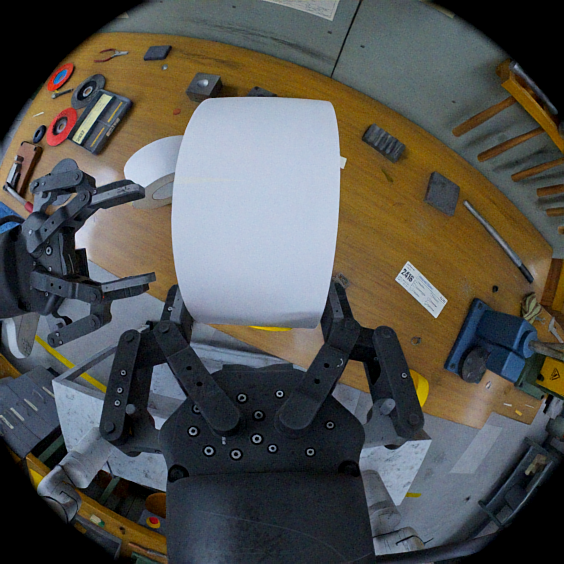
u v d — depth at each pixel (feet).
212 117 0.396
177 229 0.395
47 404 3.607
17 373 3.983
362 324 2.027
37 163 1.687
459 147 1.876
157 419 2.100
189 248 0.408
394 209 1.960
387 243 1.981
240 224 0.395
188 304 0.484
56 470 1.258
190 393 0.343
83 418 2.056
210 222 0.393
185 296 0.465
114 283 0.565
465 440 5.637
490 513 5.264
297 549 0.167
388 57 1.329
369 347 0.462
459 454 5.680
